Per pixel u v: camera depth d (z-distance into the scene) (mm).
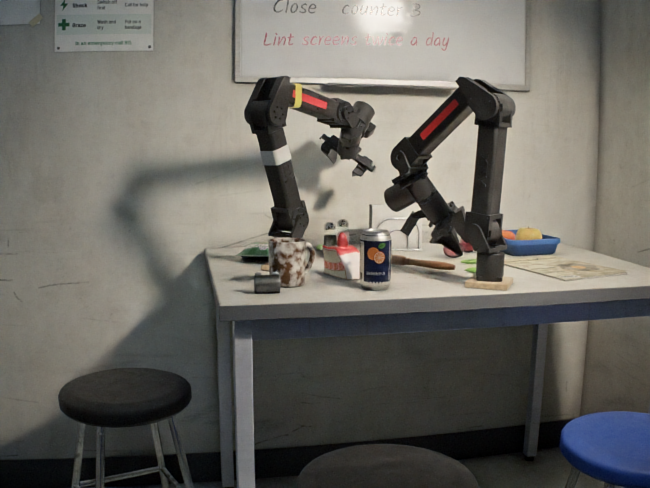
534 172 2212
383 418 2237
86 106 1924
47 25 1868
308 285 1515
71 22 1878
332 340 2164
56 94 1902
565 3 2149
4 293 1954
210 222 2040
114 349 2040
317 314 1367
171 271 2039
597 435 1381
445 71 2095
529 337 2296
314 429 2197
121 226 1992
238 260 1822
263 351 2128
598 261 1819
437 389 2258
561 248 2044
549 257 1855
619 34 2082
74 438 2055
